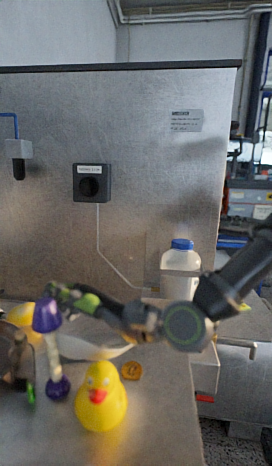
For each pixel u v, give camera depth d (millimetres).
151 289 854
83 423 363
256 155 3737
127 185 913
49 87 875
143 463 328
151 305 371
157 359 504
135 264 978
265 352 983
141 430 369
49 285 416
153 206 912
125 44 3997
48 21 1708
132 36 3957
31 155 927
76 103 874
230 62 776
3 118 923
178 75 809
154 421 382
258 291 2249
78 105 874
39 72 870
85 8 2436
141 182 903
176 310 340
